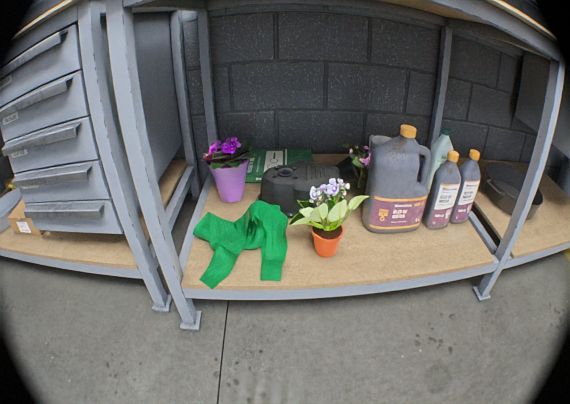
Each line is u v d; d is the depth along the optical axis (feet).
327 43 3.409
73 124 1.625
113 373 2.039
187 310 2.453
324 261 2.479
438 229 2.759
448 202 2.568
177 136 3.636
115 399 1.825
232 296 2.340
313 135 4.104
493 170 3.548
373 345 2.414
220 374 2.224
